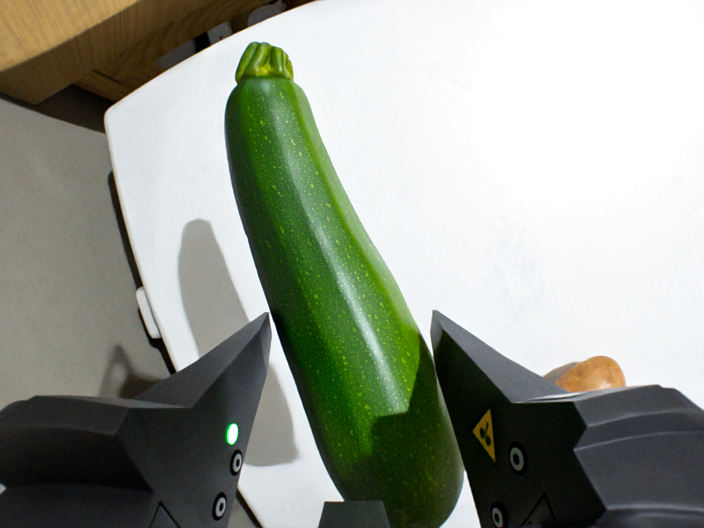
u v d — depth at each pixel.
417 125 0.260
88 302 0.332
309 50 0.259
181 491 0.061
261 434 0.307
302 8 0.255
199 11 0.320
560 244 0.260
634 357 0.263
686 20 0.223
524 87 0.246
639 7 0.225
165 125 0.279
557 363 0.272
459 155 0.260
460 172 0.261
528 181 0.256
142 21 0.260
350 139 0.266
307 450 0.305
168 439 0.059
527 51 0.240
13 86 0.276
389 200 0.269
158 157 0.283
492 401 0.079
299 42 0.259
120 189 0.292
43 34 0.248
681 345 0.257
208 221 0.286
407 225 0.271
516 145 0.254
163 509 0.053
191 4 0.265
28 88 0.282
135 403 0.059
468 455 0.092
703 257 0.245
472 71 0.249
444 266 0.272
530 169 0.255
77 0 0.241
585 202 0.253
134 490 0.051
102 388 0.313
